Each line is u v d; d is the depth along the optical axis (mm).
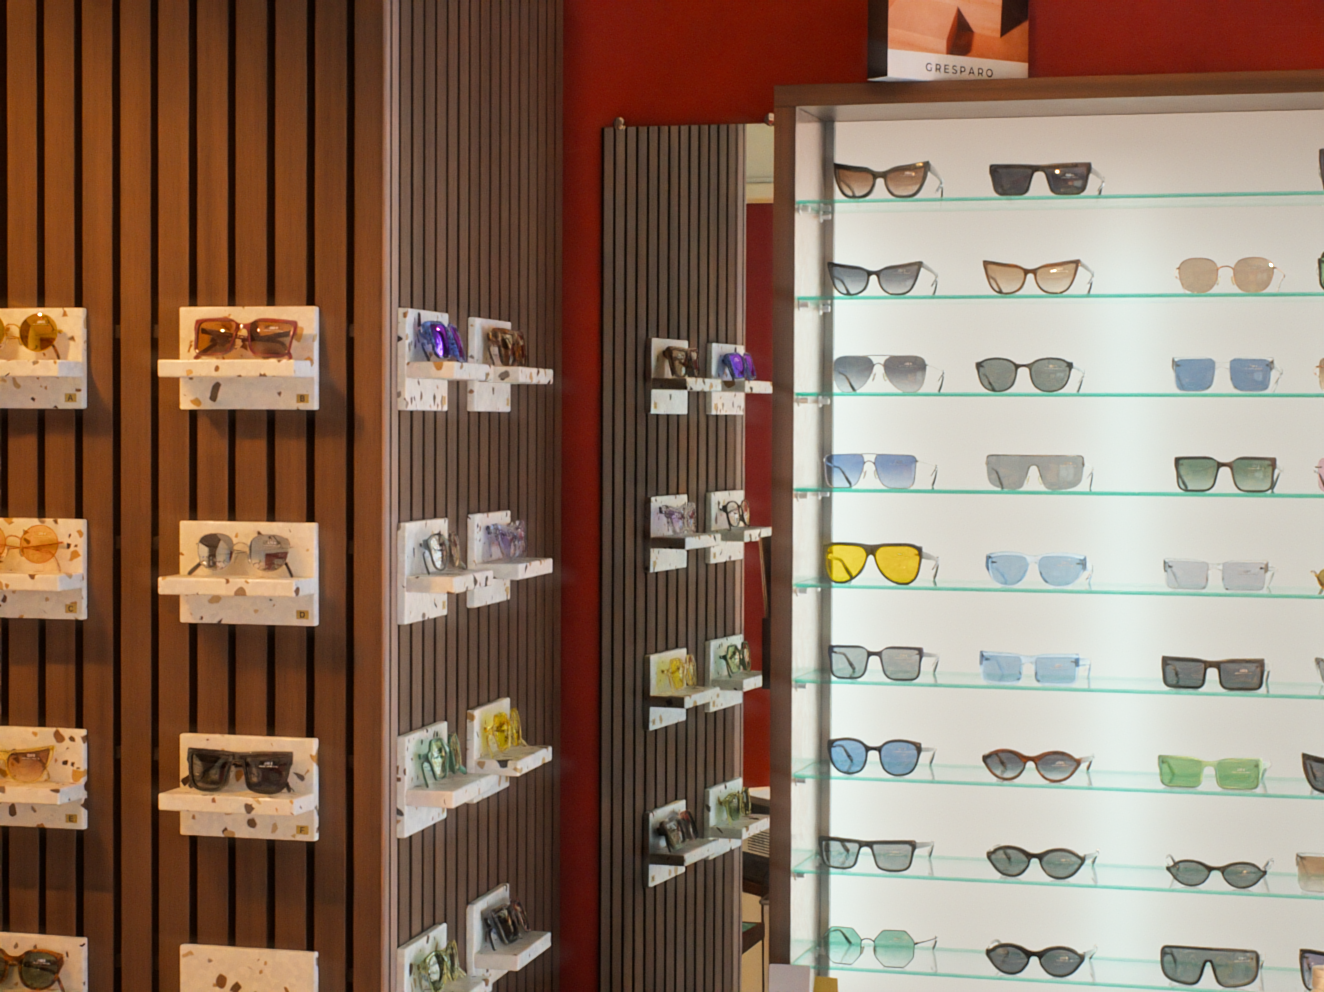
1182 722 3820
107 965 3345
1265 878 3795
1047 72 3882
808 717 3869
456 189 3508
